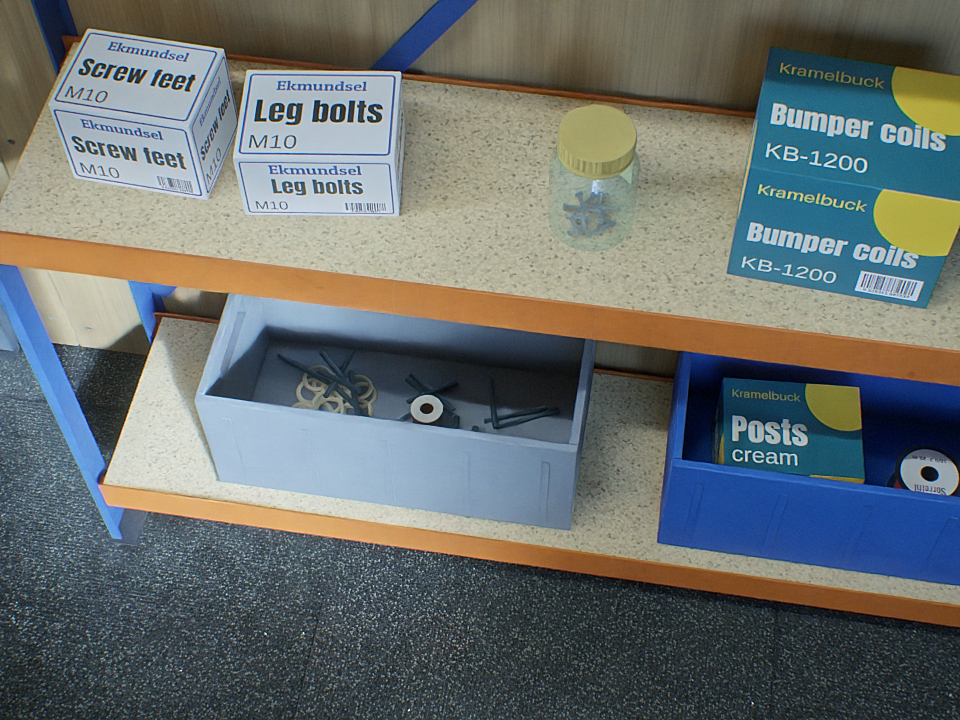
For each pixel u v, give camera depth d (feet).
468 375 5.349
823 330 3.772
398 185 3.951
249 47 4.367
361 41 4.272
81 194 4.050
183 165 3.929
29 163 4.117
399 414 5.255
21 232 3.975
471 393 5.305
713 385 5.241
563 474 4.685
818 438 4.812
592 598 5.313
